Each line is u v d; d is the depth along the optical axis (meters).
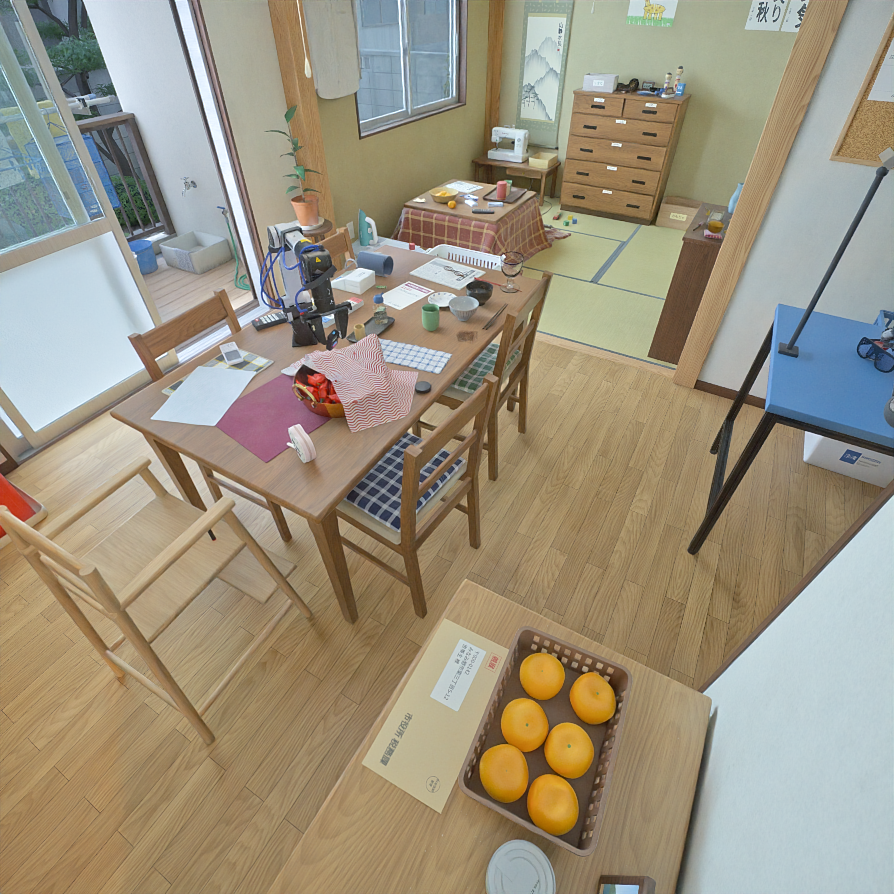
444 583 1.848
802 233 2.045
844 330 1.705
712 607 1.769
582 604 1.783
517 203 3.798
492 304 1.967
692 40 3.852
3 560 1.917
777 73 3.720
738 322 2.395
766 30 3.601
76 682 1.578
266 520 2.065
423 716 0.684
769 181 1.987
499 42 4.522
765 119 3.928
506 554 1.940
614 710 0.654
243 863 1.247
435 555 1.938
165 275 3.808
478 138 4.949
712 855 0.517
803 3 3.413
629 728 0.671
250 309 3.381
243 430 1.421
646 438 2.424
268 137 2.868
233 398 1.531
